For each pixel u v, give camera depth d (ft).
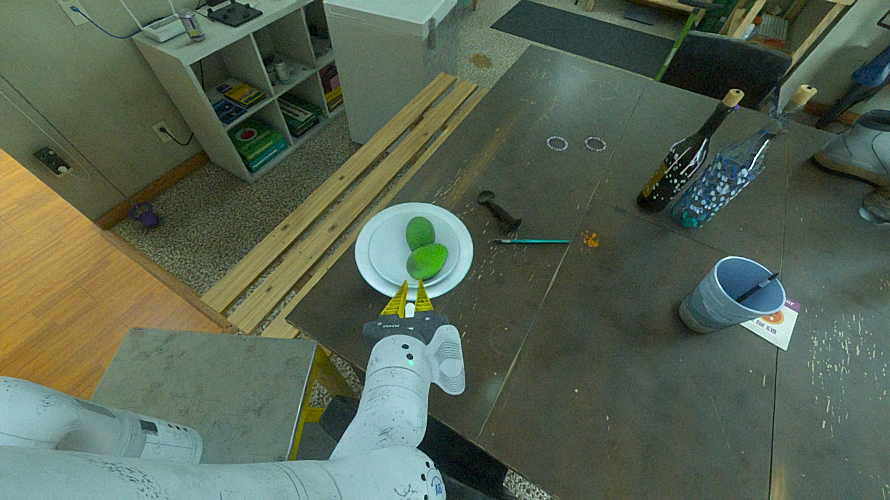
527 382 2.262
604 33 11.006
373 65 6.234
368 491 0.723
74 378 5.070
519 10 11.775
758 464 2.033
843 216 3.087
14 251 6.230
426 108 5.430
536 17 11.518
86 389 4.991
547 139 3.563
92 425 1.253
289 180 7.308
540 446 2.064
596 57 10.203
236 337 2.267
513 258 2.782
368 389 1.171
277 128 7.512
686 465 2.024
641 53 10.375
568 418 2.149
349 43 6.083
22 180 7.164
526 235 2.909
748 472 2.011
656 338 2.441
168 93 6.230
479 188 3.191
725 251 2.857
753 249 2.873
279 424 1.994
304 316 2.481
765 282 2.173
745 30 7.617
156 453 1.586
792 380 2.299
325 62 7.437
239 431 1.971
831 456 2.062
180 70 5.358
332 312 2.502
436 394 2.211
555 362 2.336
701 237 2.931
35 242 6.342
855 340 2.459
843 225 3.031
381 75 6.329
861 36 7.618
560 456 2.037
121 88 5.755
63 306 5.675
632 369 2.320
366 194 4.403
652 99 4.001
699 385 2.272
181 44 5.355
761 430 2.132
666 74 4.932
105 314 5.614
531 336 2.432
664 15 11.805
